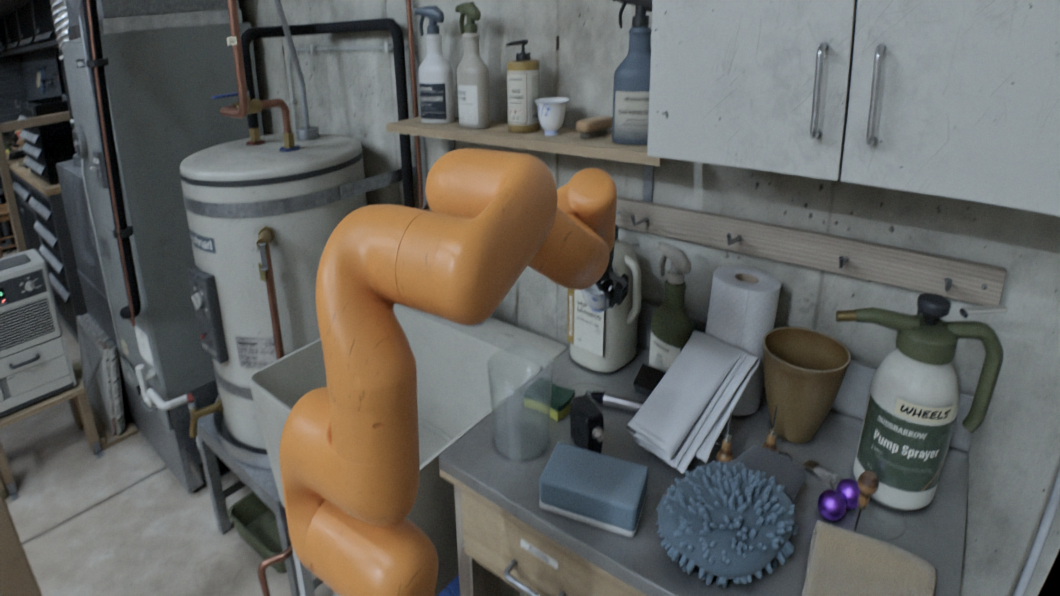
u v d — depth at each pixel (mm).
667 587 753
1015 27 595
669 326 1140
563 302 1501
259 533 2050
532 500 921
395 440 514
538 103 1261
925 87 682
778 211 1092
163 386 2094
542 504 900
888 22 695
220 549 1984
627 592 808
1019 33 594
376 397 497
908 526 789
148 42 1880
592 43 1283
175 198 2032
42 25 3616
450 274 473
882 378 829
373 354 498
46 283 2260
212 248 1547
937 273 906
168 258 2042
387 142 1840
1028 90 600
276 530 2063
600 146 1148
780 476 861
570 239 720
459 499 1061
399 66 1649
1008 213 828
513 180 540
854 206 996
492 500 955
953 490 836
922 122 693
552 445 1041
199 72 2031
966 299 880
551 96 1386
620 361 1244
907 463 793
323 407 576
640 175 1275
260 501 2131
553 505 890
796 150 811
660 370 1159
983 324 757
